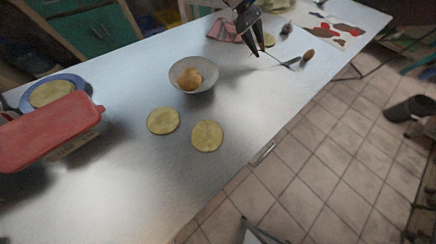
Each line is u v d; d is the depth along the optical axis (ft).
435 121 4.426
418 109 4.195
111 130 1.236
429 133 4.194
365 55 6.832
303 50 1.965
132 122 1.284
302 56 1.822
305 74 1.728
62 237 0.878
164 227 0.930
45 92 1.310
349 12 2.619
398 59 6.827
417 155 4.415
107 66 1.605
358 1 3.019
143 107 1.368
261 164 4.003
